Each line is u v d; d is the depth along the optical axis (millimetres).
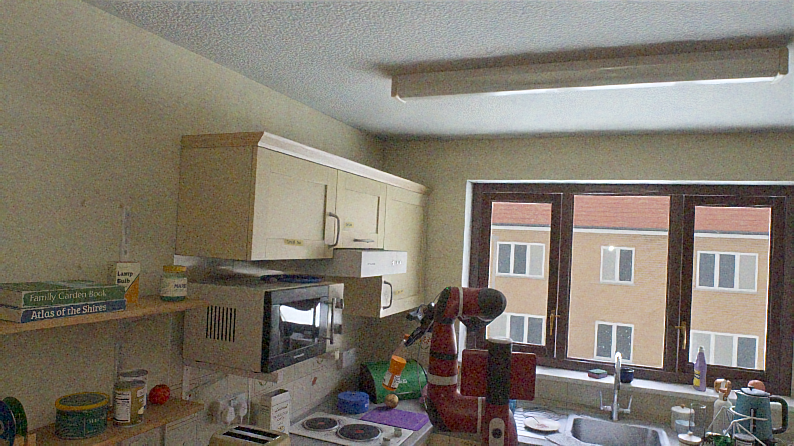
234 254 1600
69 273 1359
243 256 1586
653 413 2564
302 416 2411
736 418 2208
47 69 1281
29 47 1236
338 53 1691
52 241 1313
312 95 2218
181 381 1731
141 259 1575
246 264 2028
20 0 1209
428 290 3063
